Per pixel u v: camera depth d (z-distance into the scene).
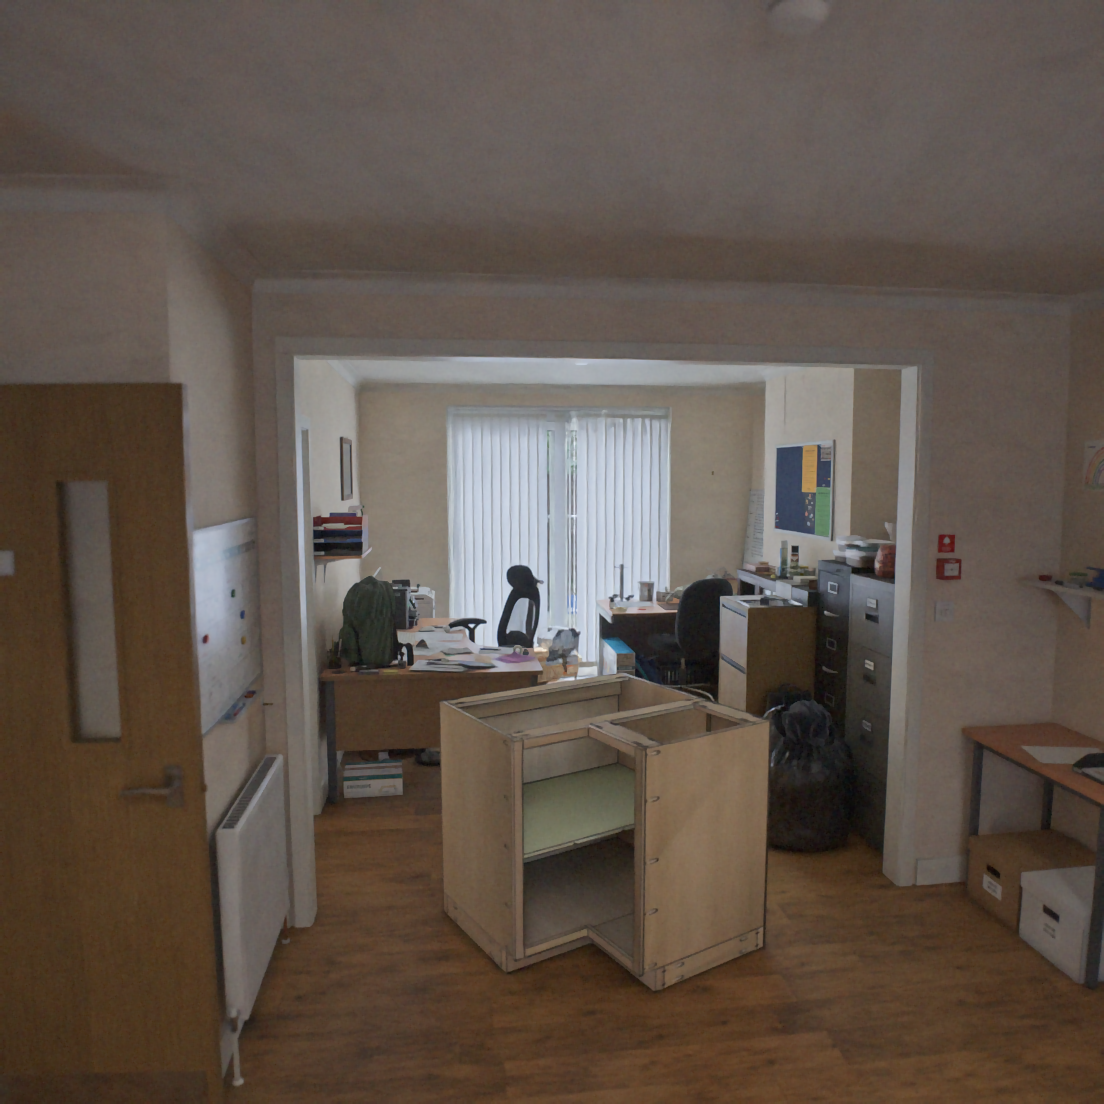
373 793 4.741
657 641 6.593
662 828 2.877
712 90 1.632
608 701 3.862
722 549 7.434
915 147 1.907
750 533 7.306
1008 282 3.246
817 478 5.271
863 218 2.453
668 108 1.716
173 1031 2.189
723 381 6.814
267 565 3.221
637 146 1.920
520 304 3.250
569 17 1.365
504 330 3.251
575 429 7.359
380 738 4.639
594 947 3.215
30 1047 2.163
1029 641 3.653
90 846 2.127
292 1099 2.400
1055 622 3.661
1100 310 3.372
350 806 4.606
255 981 2.611
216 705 2.560
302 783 3.298
